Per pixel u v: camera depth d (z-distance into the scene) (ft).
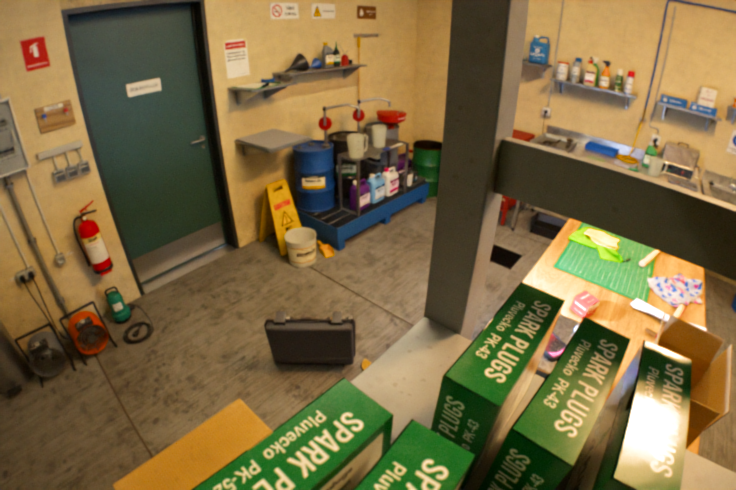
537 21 10.753
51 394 6.299
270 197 10.393
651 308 4.363
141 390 6.683
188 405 6.496
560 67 10.527
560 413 0.498
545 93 11.659
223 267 10.407
